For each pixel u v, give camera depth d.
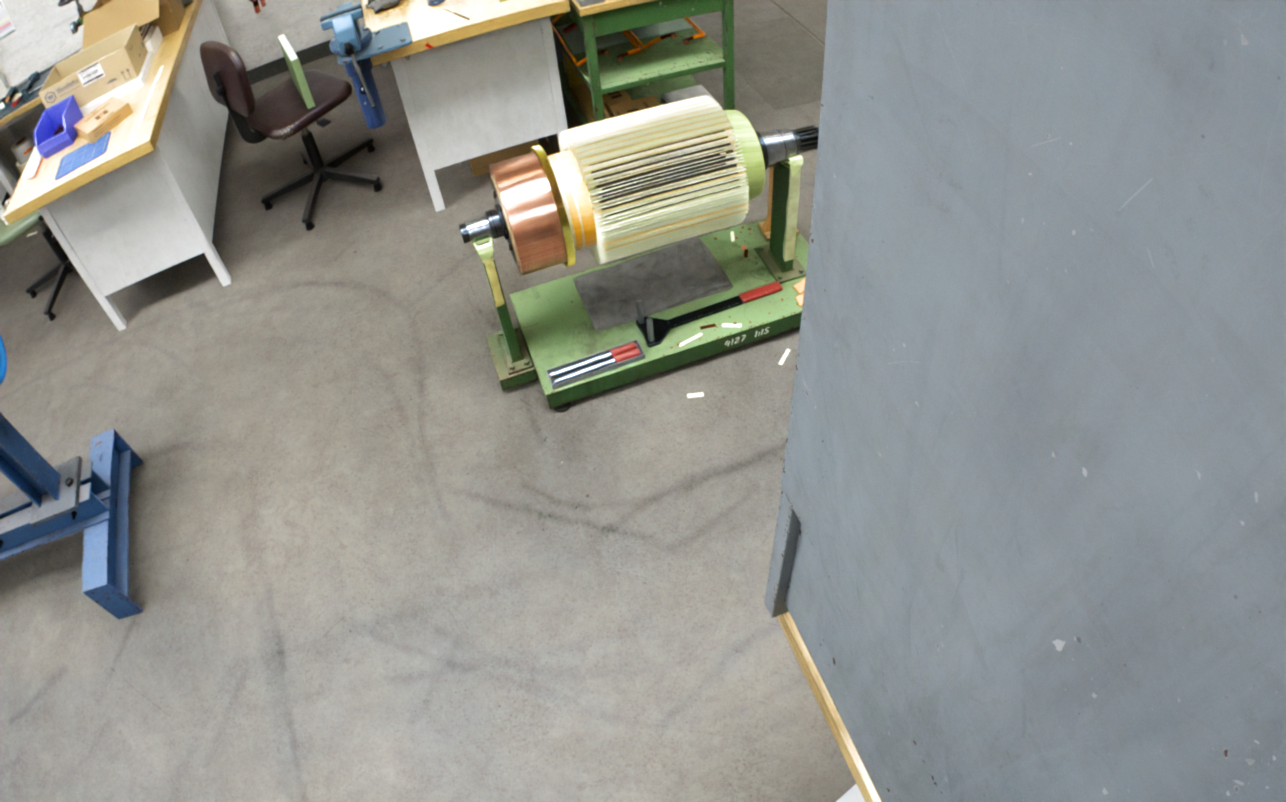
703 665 1.972
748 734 1.852
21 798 1.697
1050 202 0.324
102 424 2.593
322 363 2.678
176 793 1.765
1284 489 0.228
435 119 2.803
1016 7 0.291
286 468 2.418
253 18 3.781
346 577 2.176
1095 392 0.335
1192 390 0.270
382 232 3.080
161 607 2.126
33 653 2.014
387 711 1.930
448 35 2.399
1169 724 0.323
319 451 2.451
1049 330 0.357
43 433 2.591
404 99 2.683
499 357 2.523
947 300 0.443
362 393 2.582
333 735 1.889
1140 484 0.318
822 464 0.744
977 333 0.423
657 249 2.737
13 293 3.188
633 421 2.442
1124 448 0.324
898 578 0.643
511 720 1.909
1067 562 0.394
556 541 2.215
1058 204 0.319
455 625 2.076
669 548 2.180
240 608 2.122
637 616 2.066
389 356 2.672
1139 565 0.331
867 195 0.492
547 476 2.345
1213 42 0.199
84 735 1.852
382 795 1.789
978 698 0.547
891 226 0.477
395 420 2.505
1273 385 0.224
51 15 3.122
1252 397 0.237
